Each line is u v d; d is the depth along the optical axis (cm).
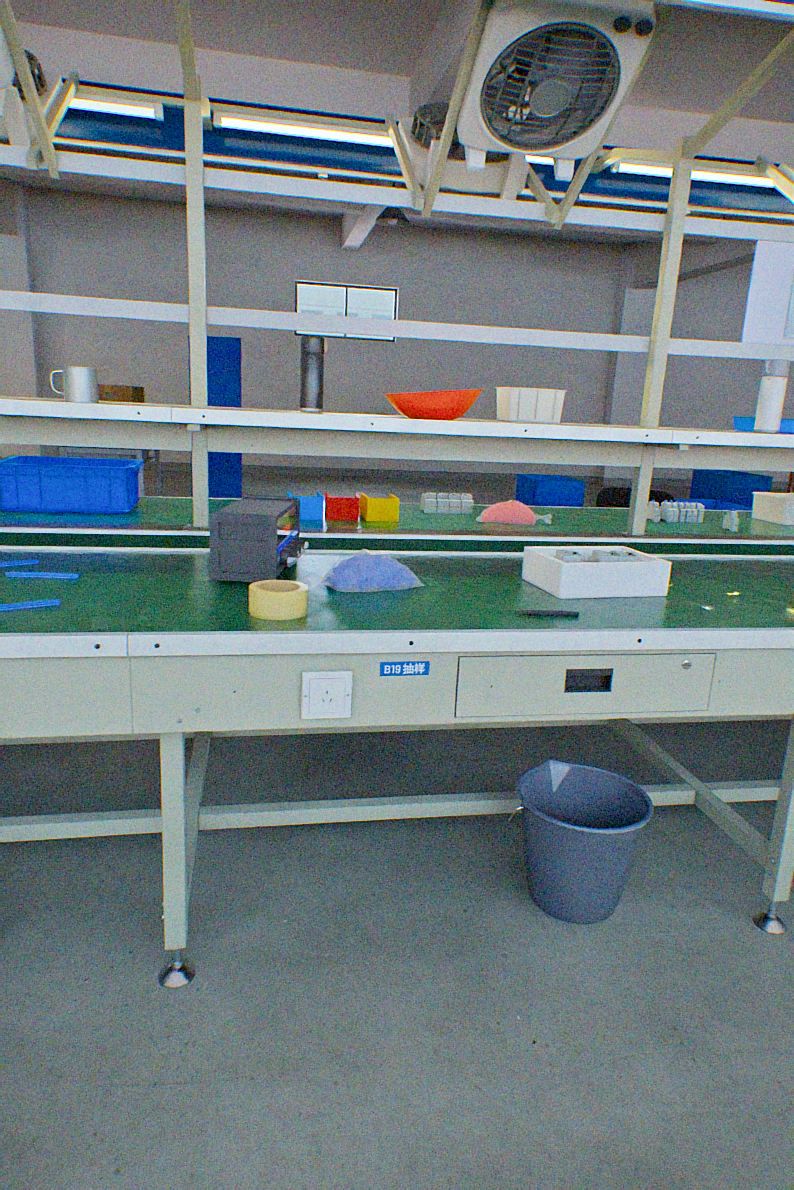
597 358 1197.7
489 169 219.7
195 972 153.5
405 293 1122.2
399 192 204.9
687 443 210.5
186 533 208.9
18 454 1059.5
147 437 204.7
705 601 162.6
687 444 212.2
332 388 1136.3
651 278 1099.9
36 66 203.4
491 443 222.0
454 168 218.3
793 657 146.7
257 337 1100.3
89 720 125.1
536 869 173.5
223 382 633.6
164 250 1052.1
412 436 217.3
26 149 187.7
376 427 194.1
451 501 275.6
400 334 213.8
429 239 1110.1
